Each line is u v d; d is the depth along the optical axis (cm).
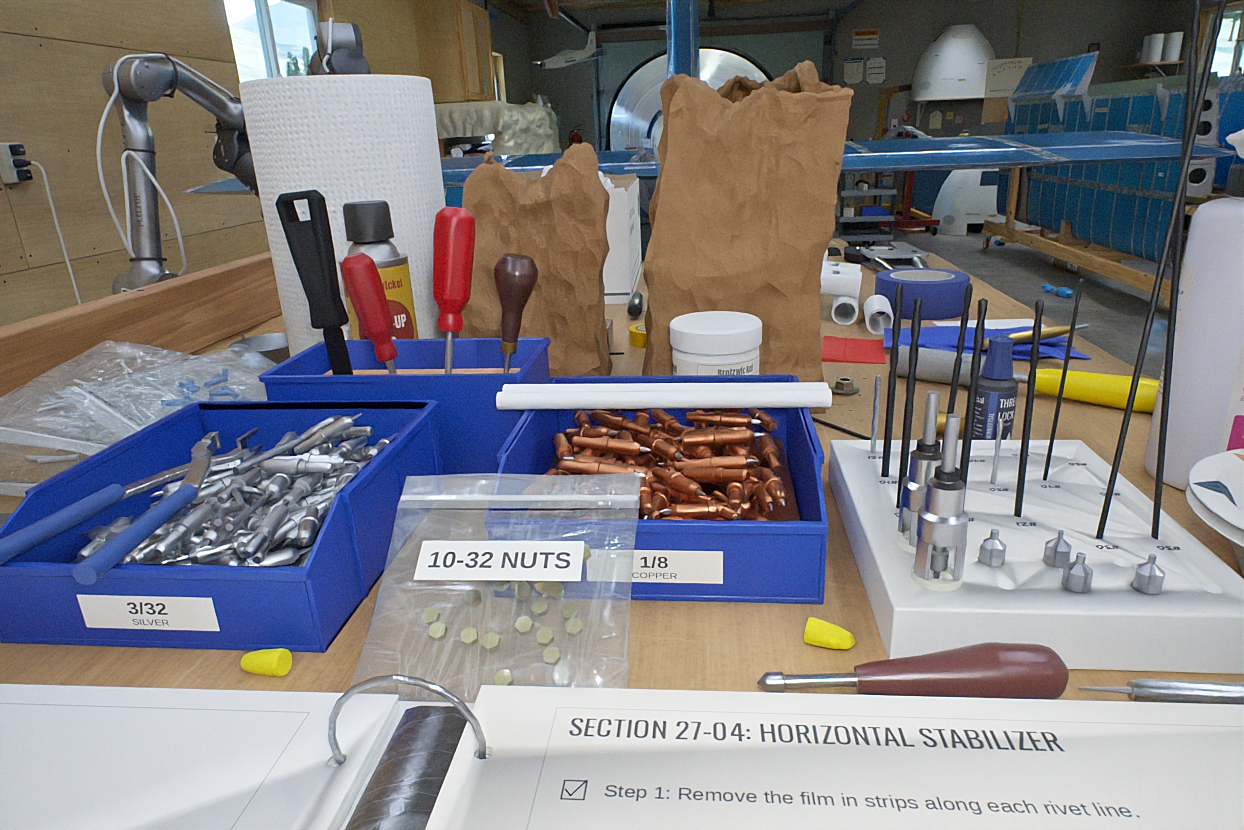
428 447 55.9
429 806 30.1
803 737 31.4
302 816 29.5
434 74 608.7
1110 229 510.5
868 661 38.5
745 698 33.7
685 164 65.5
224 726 34.3
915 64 935.4
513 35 895.7
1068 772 29.2
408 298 71.5
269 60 425.4
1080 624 36.5
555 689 34.7
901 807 28.0
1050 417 68.4
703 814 28.1
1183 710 32.0
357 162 72.8
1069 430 65.4
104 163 291.5
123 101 132.8
